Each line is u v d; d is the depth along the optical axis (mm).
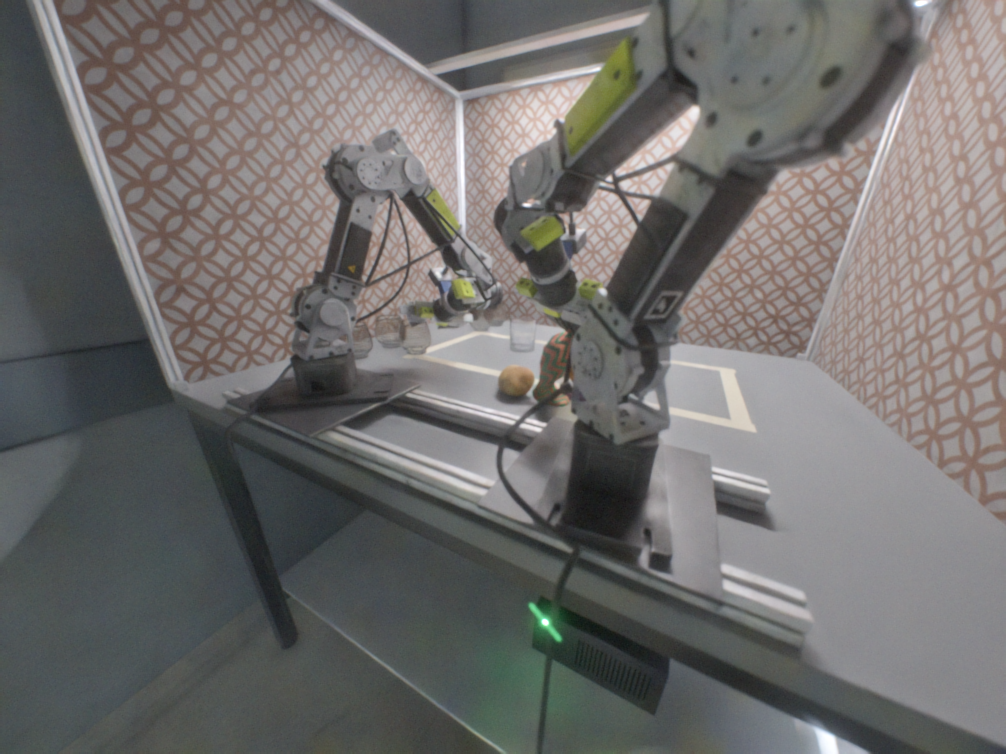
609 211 1140
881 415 639
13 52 495
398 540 1091
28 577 610
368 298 1063
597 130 285
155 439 738
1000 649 252
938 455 491
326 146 855
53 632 651
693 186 218
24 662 623
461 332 1223
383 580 956
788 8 154
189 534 829
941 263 562
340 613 863
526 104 1149
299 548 1115
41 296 566
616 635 696
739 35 176
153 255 613
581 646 718
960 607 284
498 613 878
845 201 874
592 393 335
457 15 1263
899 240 693
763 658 255
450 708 688
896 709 221
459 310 753
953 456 465
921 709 217
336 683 907
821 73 155
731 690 730
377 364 854
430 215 613
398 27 1059
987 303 460
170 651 838
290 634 975
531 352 1002
